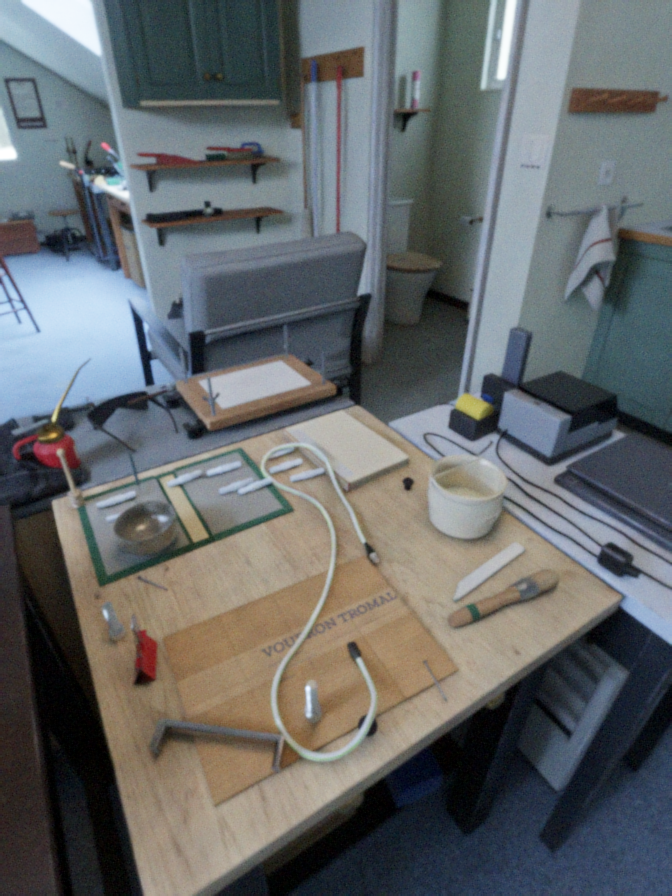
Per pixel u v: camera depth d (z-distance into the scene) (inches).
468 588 26.96
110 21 94.97
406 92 135.74
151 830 18.06
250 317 73.91
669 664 26.73
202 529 31.43
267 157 121.48
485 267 84.92
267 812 18.51
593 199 77.73
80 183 222.37
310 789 19.15
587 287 81.00
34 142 229.84
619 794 44.87
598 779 33.98
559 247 78.80
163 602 26.74
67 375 121.45
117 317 156.75
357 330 87.32
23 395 112.91
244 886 22.43
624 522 31.03
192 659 23.72
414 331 142.75
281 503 33.30
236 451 38.57
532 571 28.19
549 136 68.14
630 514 31.06
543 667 30.48
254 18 99.07
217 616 25.76
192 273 64.81
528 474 35.80
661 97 75.04
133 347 135.76
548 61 65.35
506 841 42.10
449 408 44.00
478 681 22.75
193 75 98.44
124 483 35.57
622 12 63.91
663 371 86.78
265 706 21.76
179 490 34.76
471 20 125.88
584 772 34.99
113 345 137.21
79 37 148.34
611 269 88.80
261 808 18.63
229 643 24.42
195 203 121.37
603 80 67.58
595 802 44.39
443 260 159.17
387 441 39.68
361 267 79.46
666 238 78.61
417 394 110.53
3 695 21.61
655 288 83.92
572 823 37.86
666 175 84.54
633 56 68.36
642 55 69.13
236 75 102.17
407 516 32.24
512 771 46.71
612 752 32.15
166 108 109.17
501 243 80.30
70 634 40.57
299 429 39.89
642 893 38.94
